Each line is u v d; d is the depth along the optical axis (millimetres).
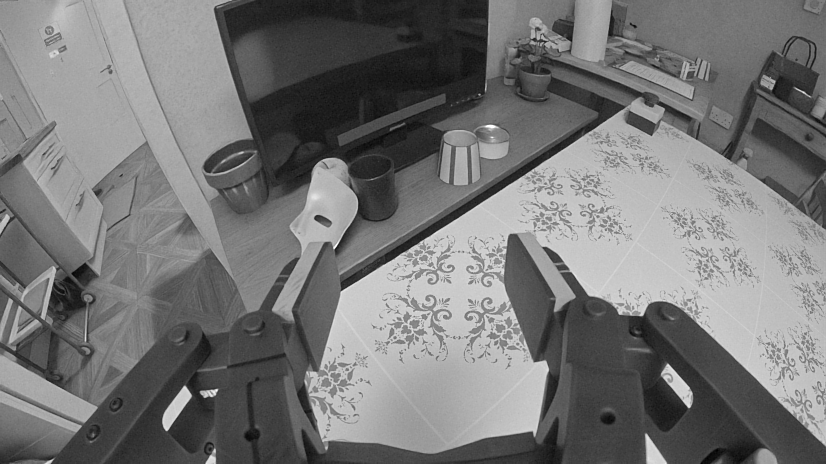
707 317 255
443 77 713
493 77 1142
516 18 1035
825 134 557
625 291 302
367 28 522
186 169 611
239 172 546
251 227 601
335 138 623
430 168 697
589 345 51
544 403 60
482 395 245
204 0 446
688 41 1130
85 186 1354
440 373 264
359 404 246
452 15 617
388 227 575
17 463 305
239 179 553
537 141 760
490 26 983
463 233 384
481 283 331
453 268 348
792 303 226
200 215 691
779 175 962
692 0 972
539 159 1018
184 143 588
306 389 68
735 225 346
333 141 624
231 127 652
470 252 362
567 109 900
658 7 1163
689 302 275
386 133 705
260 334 58
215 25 495
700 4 947
